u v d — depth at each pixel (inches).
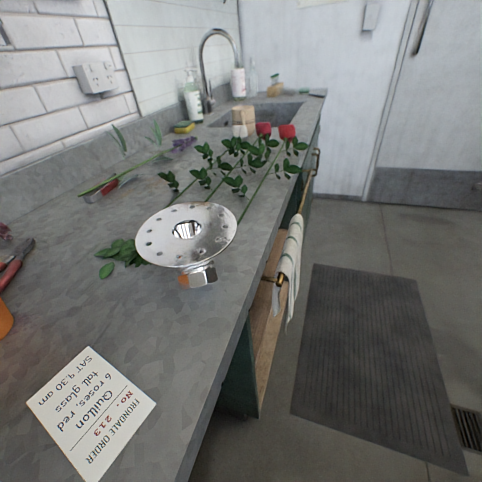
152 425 9.67
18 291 16.14
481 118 62.72
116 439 9.33
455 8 53.16
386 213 79.51
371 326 49.30
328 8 59.72
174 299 14.49
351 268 62.29
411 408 38.14
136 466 8.74
